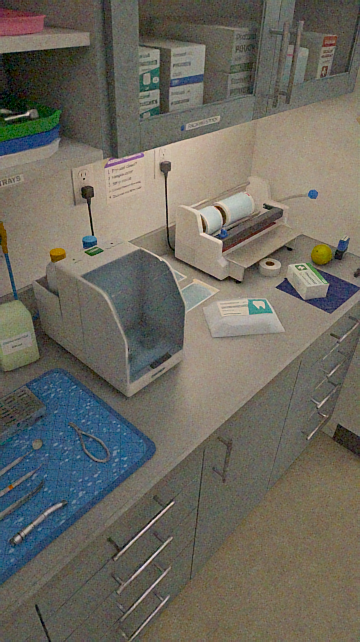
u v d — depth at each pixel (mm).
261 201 1692
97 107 794
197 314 1334
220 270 1447
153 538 1097
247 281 1485
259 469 1547
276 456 1644
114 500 863
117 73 765
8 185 729
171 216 1566
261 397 1230
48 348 1191
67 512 836
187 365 1162
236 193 1799
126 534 969
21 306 1063
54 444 952
